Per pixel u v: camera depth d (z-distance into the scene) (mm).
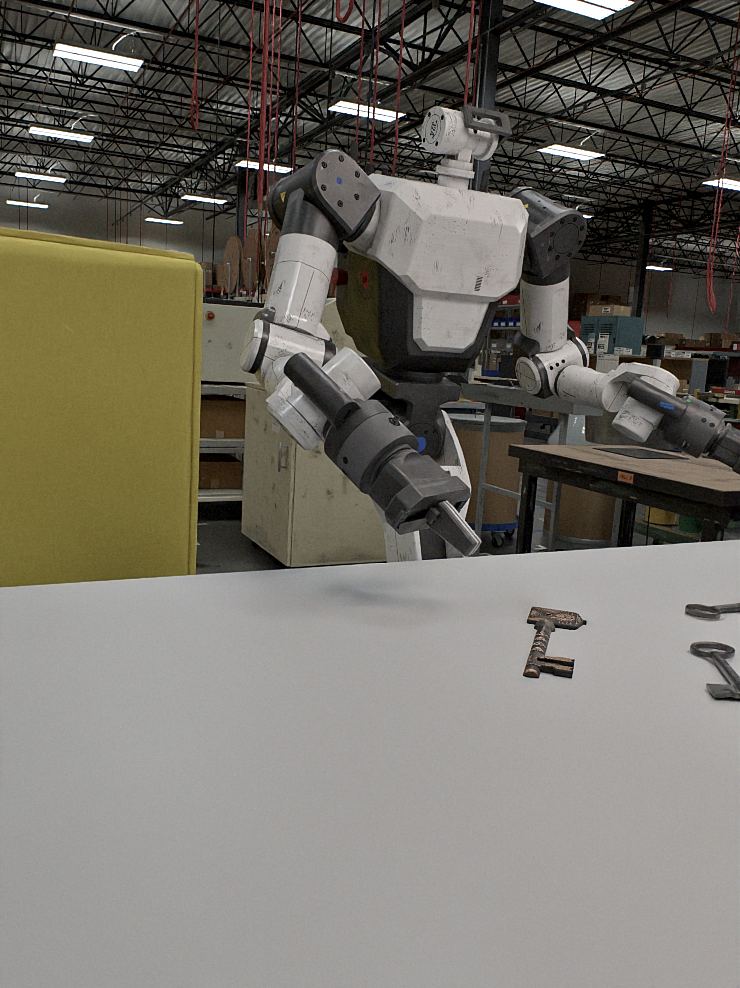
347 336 3746
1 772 509
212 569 3881
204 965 361
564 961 377
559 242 1441
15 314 2166
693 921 410
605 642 816
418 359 1388
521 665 740
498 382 6434
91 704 610
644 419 1406
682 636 848
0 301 2138
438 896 417
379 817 485
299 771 532
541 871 443
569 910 412
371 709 630
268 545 3989
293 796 502
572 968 373
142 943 372
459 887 425
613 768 561
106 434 2374
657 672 743
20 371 2197
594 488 2896
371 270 1349
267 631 788
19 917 384
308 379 925
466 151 1320
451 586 981
